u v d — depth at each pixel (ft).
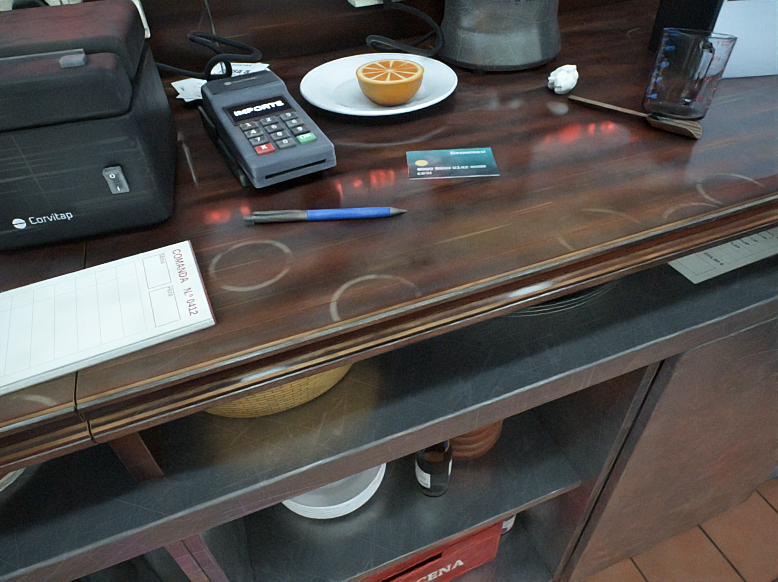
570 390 1.767
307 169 1.581
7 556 1.335
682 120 1.802
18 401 1.058
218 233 1.463
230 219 1.513
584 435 2.626
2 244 1.384
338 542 2.579
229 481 1.462
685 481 2.970
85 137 1.269
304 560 2.523
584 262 1.362
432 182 1.619
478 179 1.622
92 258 1.401
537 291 1.347
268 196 1.597
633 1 2.989
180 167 1.754
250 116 1.679
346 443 1.536
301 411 1.625
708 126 1.821
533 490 2.735
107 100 1.235
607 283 1.852
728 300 1.909
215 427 1.594
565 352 1.758
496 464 2.852
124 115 1.275
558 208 1.488
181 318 1.181
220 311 1.229
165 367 1.109
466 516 2.649
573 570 3.313
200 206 1.570
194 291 1.247
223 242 1.431
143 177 1.371
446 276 1.290
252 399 1.490
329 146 1.574
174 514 1.400
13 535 1.374
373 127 1.921
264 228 1.472
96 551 1.361
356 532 2.611
